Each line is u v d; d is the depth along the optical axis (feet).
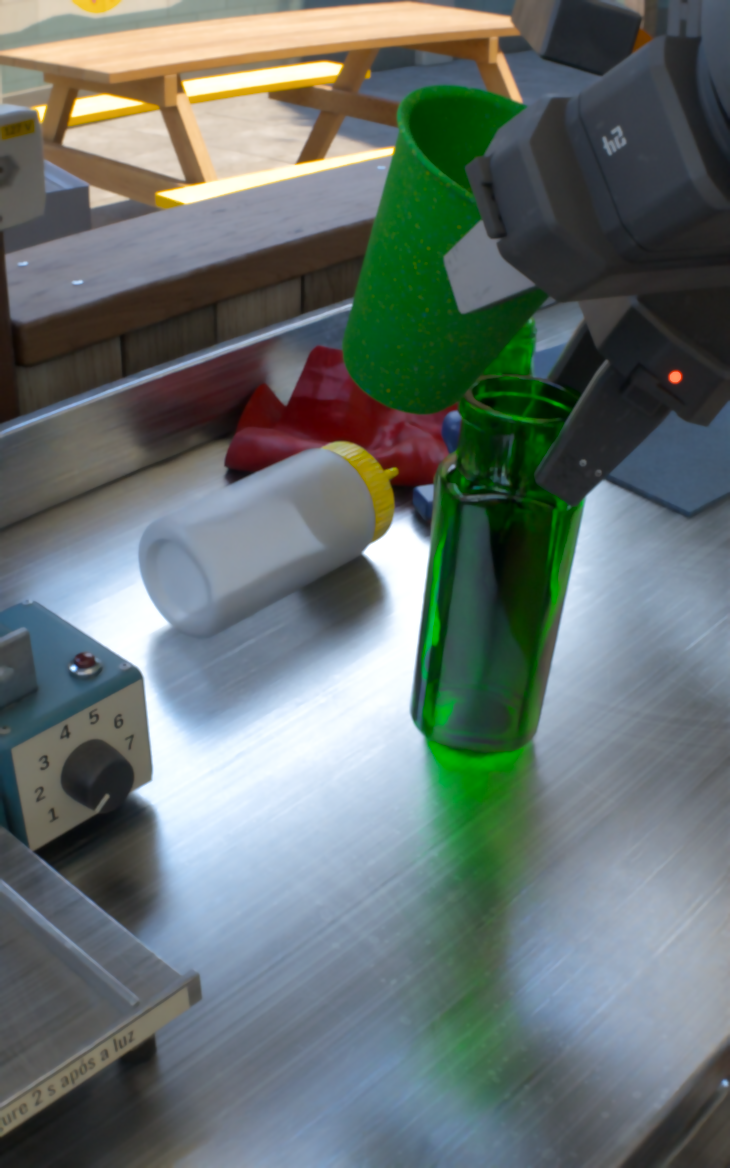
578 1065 1.685
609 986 1.808
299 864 2.021
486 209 1.141
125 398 3.027
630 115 1.052
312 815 2.120
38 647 2.061
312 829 2.091
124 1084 1.645
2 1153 1.533
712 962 1.842
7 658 1.889
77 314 3.021
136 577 2.736
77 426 2.951
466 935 1.896
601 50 1.354
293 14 13.882
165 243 3.435
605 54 1.356
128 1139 1.568
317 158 16.235
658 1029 1.736
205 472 3.147
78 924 1.672
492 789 2.180
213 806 2.133
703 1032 1.728
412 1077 1.670
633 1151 1.567
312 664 2.480
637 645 2.547
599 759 2.248
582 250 1.106
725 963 1.839
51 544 2.848
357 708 2.366
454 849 2.055
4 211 2.636
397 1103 1.633
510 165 1.114
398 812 2.129
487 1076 1.672
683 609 2.659
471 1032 1.738
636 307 1.564
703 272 1.201
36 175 2.659
